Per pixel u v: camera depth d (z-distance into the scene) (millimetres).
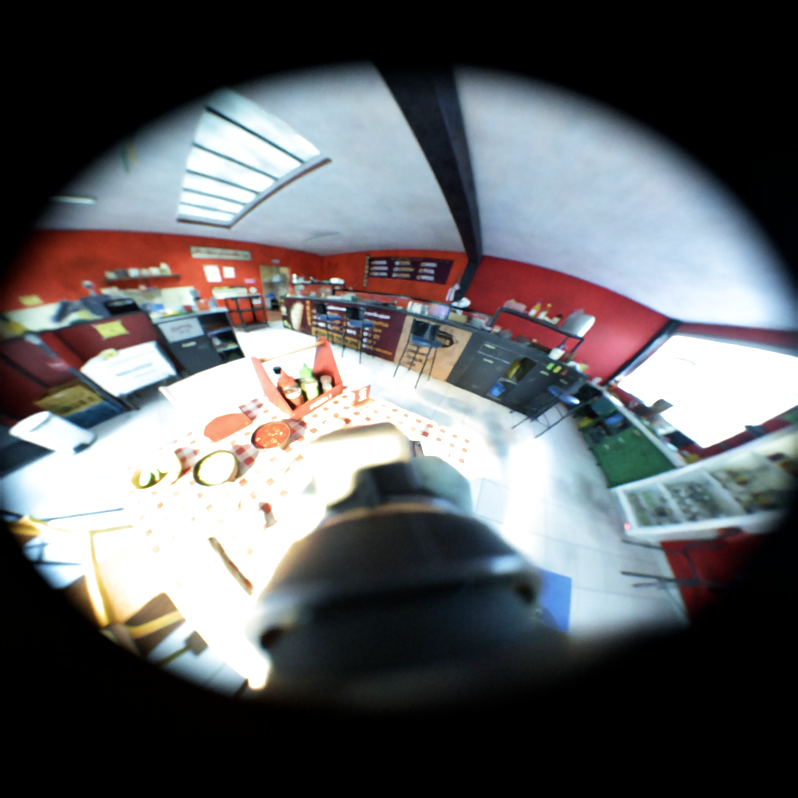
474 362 1774
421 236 1723
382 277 3176
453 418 1563
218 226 1055
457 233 1399
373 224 1472
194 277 1563
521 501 817
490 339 1523
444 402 1783
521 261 1660
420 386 1993
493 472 1044
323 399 501
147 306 683
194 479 172
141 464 142
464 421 1549
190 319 855
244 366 580
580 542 471
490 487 923
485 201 651
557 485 932
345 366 2105
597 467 1117
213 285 1965
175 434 702
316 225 1491
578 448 1389
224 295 2292
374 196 811
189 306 816
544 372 1408
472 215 807
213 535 130
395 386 1890
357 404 526
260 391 1362
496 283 2135
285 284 5003
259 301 3094
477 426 1511
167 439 644
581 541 476
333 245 2518
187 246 1086
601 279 1065
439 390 1994
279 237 1847
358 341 2384
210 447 278
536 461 1172
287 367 1833
